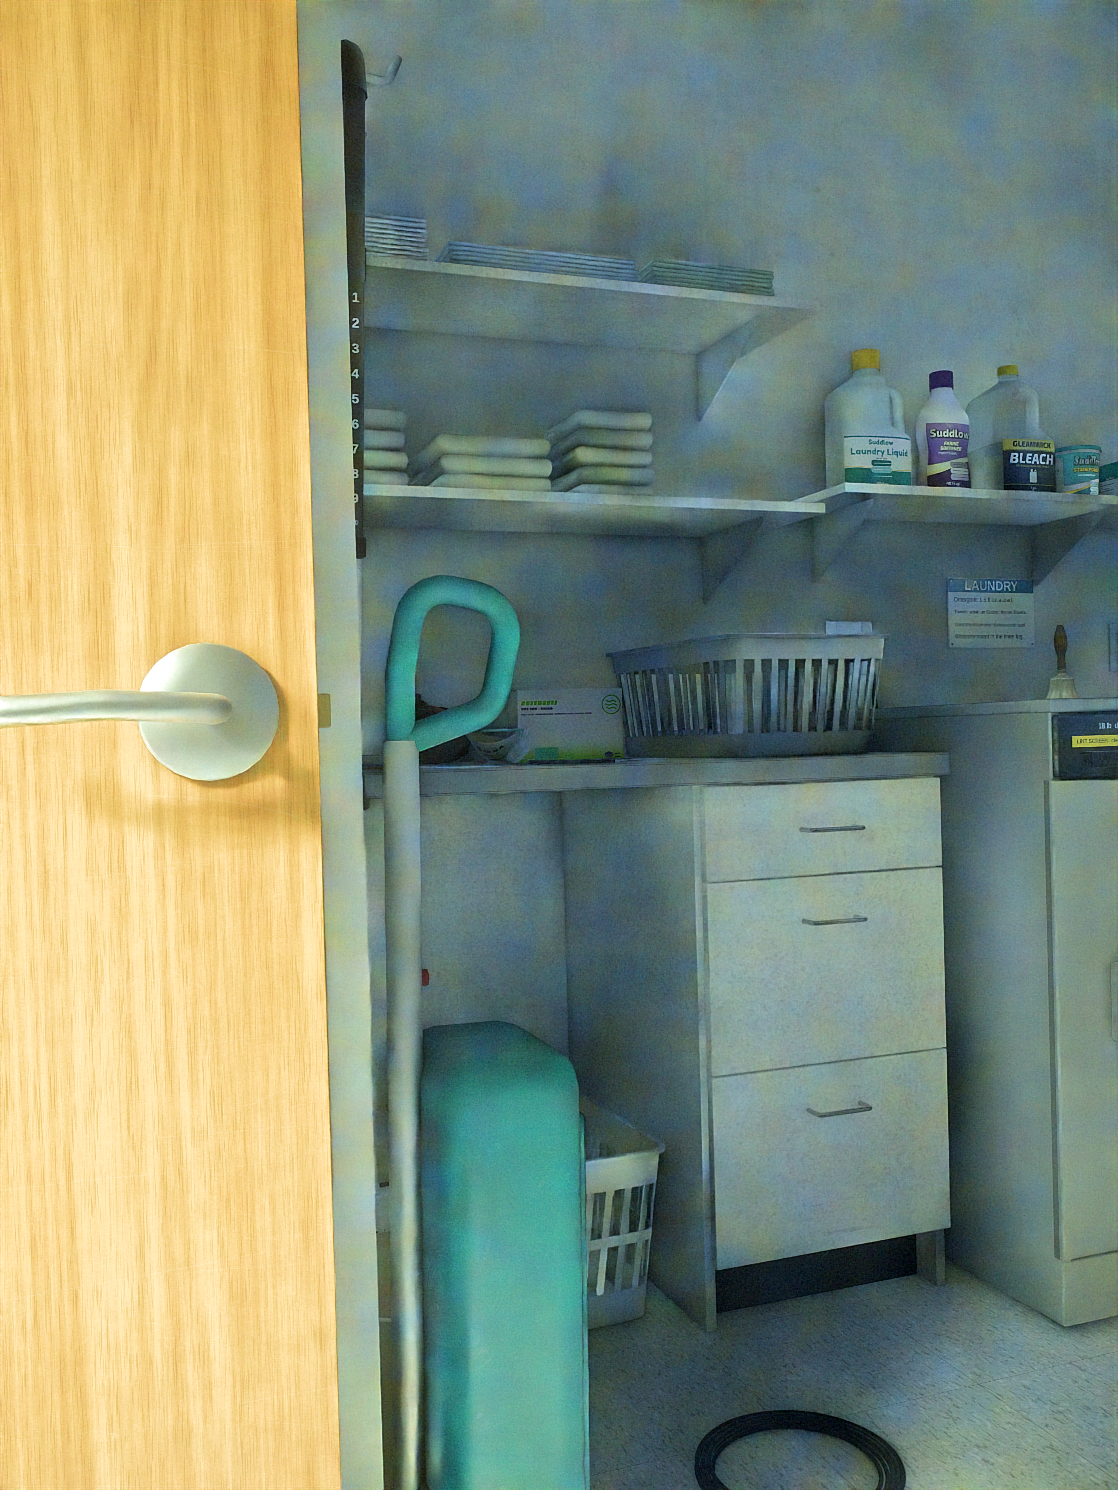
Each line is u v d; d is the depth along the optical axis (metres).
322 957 0.827
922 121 2.941
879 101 2.902
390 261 2.196
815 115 2.846
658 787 2.179
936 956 2.194
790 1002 2.098
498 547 2.600
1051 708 2.006
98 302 0.780
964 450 2.778
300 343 0.821
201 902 0.801
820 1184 2.118
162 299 0.792
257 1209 0.813
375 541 2.515
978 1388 1.872
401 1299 1.205
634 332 2.584
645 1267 2.130
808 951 2.109
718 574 2.682
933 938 2.192
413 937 1.205
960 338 2.978
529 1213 1.155
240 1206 0.810
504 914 2.573
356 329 1.362
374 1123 2.356
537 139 2.626
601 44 2.673
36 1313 0.769
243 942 0.810
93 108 0.779
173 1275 0.796
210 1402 0.804
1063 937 2.014
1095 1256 2.042
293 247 0.819
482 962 2.557
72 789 0.776
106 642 0.782
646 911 2.241
